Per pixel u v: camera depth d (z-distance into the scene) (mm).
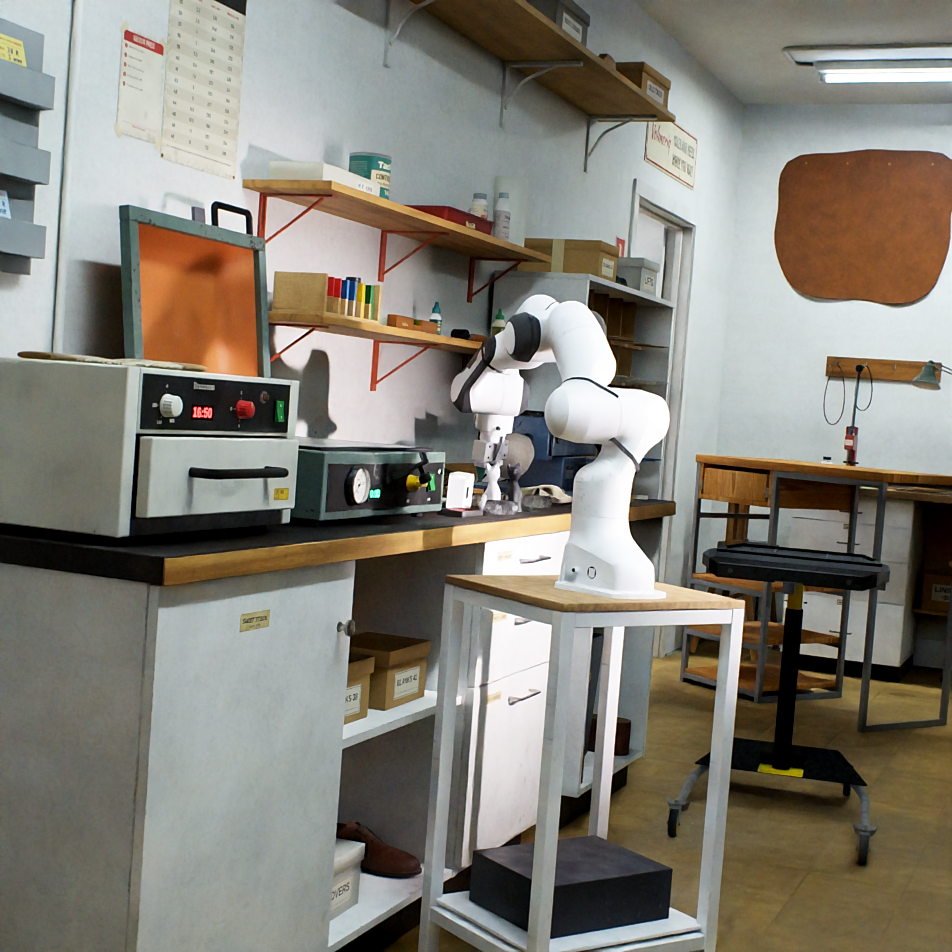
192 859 2309
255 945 2512
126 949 2202
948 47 6308
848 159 7630
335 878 2948
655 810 4426
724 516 6678
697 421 7524
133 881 2193
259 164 3592
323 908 2728
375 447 3004
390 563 3370
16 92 2705
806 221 7714
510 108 4970
